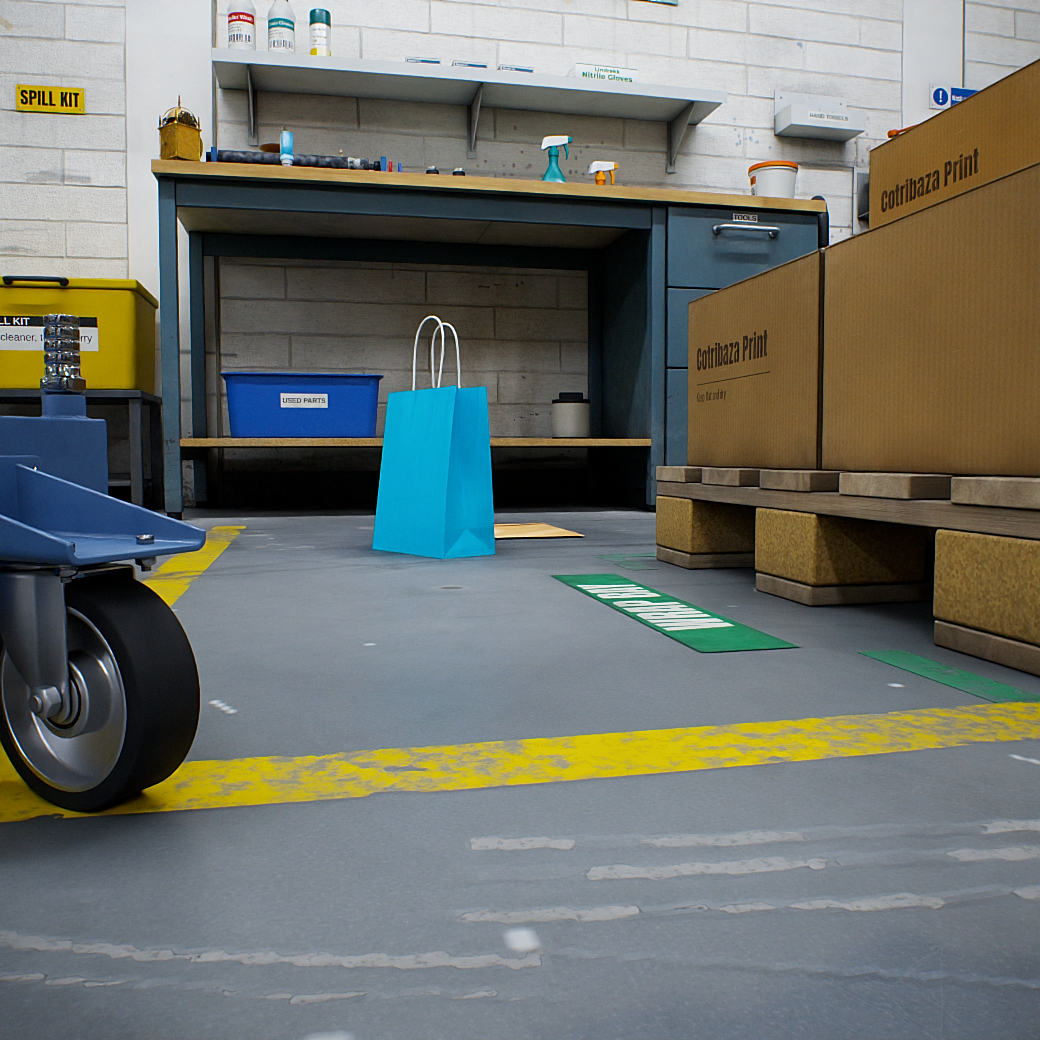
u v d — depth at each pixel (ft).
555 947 1.000
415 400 5.102
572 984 0.928
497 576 4.077
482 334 10.196
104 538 1.536
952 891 1.118
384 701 2.012
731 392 4.147
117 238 9.316
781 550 3.421
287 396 7.925
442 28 9.878
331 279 9.805
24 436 1.662
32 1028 0.846
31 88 9.030
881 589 3.288
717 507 4.288
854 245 3.177
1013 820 1.334
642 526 6.874
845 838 1.280
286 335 9.744
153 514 1.493
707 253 8.392
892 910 1.073
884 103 11.073
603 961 0.971
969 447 2.628
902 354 2.923
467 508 4.905
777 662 2.377
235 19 8.829
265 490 9.801
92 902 1.095
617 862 1.211
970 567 2.421
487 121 10.051
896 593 3.303
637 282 9.093
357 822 1.346
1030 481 2.206
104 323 8.125
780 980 0.932
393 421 5.226
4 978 0.928
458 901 1.105
